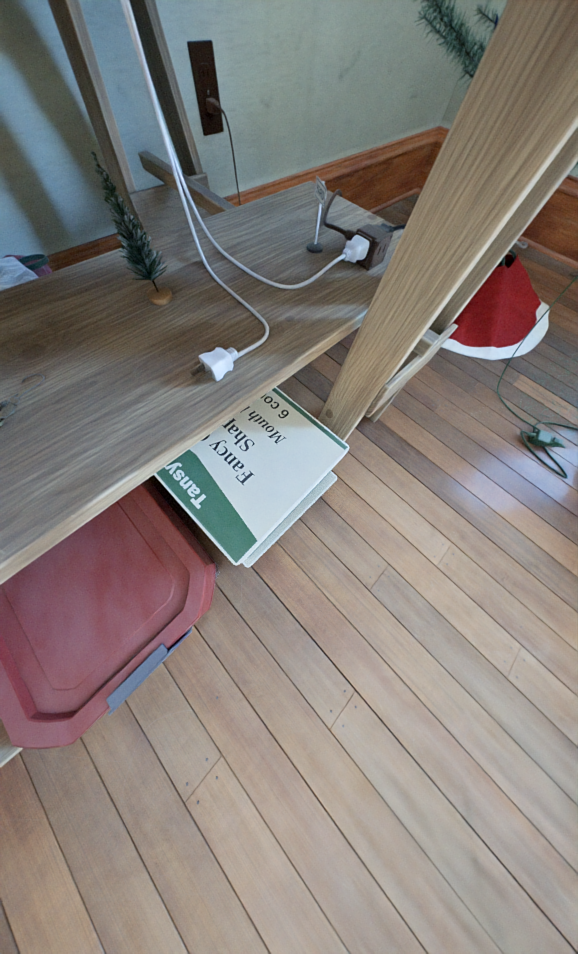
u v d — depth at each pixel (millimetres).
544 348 822
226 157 625
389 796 370
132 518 341
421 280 197
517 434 666
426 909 329
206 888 325
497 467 619
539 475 618
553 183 187
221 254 294
